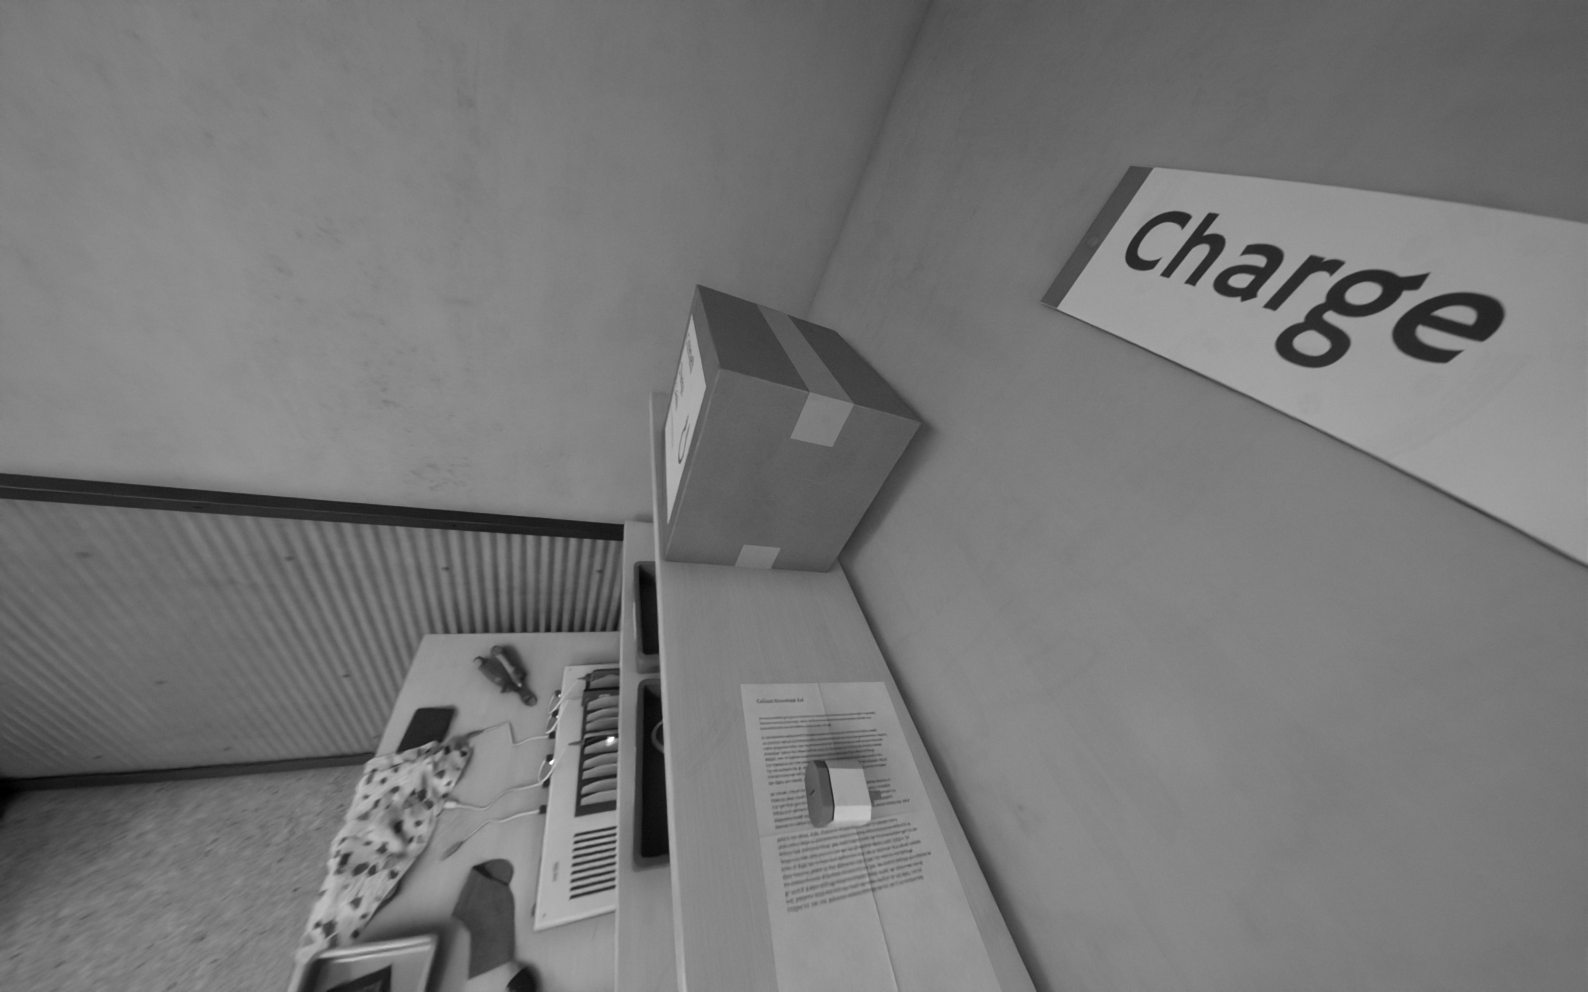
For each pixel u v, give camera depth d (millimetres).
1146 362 293
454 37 483
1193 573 257
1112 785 282
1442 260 177
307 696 1150
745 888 275
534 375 770
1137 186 303
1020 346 388
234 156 493
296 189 529
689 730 342
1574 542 143
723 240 706
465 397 762
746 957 249
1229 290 250
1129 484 295
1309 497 215
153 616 852
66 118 431
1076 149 355
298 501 791
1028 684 345
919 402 507
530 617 1169
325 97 484
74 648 850
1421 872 167
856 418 402
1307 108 225
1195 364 263
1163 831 253
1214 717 239
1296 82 230
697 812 300
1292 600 216
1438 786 167
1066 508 334
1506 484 158
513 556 1016
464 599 1057
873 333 613
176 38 421
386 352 681
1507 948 145
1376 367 194
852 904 289
